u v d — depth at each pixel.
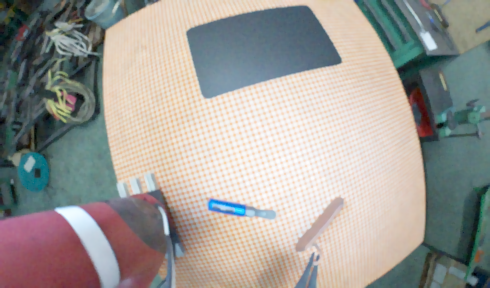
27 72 0.708
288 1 0.644
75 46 0.990
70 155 1.325
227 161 0.592
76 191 1.296
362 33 0.635
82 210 0.127
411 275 1.190
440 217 0.978
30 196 1.270
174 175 0.588
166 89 0.611
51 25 0.603
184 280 0.555
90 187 1.302
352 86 0.612
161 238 0.221
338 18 0.639
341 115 0.604
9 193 1.092
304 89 0.610
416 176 0.583
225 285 0.554
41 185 1.118
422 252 1.218
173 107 0.606
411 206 0.572
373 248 0.561
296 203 0.581
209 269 0.561
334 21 0.637
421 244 1.222
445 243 0.822
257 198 0.583
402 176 0.584
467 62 0.482
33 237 0.050
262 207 0.581
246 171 0.590
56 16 1.206
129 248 0.148
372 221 0.572
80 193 1.295
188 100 0.607
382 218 0.572
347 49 0.626
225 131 0.599
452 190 0.845
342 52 0.624
